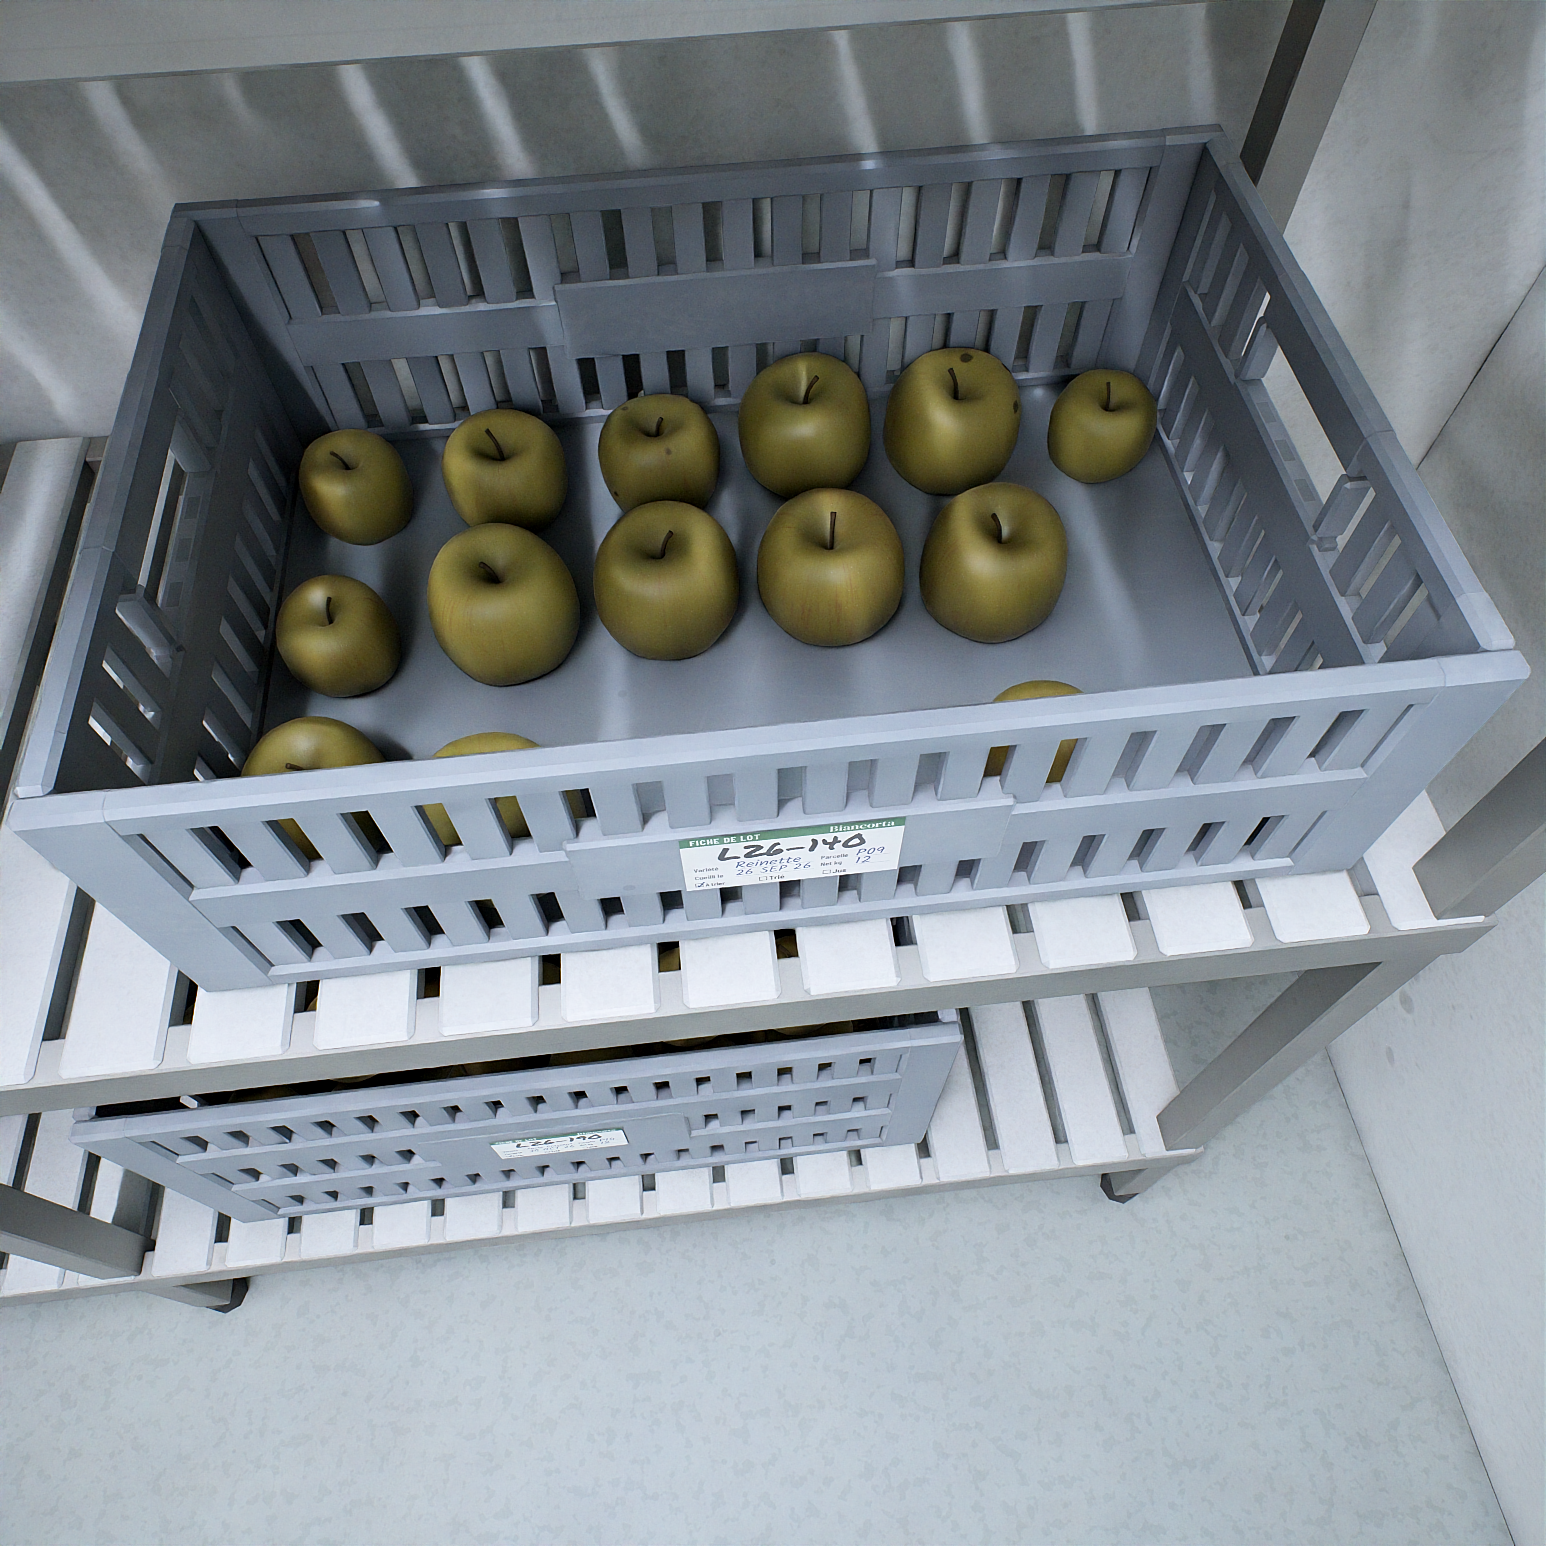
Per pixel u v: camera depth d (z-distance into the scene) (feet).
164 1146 2.635
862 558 2.066
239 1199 3.045
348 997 1.917
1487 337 2.996
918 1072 2.751
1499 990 3.246
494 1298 3.837
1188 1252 3.883
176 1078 1.903
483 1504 3.535
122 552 1.692
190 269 2.044
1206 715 1.509
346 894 1.667
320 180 2.313
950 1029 2.581
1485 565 3.126
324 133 2.238
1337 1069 4.175
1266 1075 2.736
